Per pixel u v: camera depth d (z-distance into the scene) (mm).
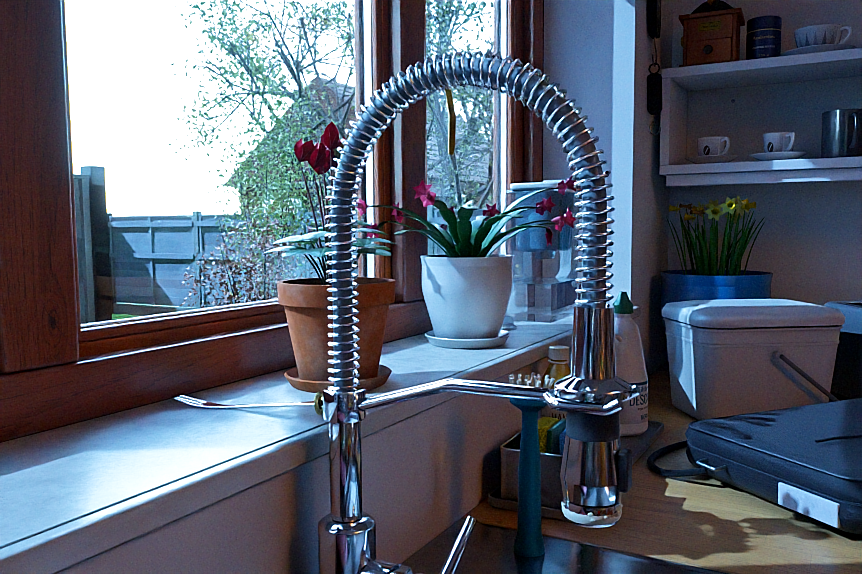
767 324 1234
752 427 972
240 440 590
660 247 1760
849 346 1340
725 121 1742
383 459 726
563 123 466
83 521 429
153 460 540
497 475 969
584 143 458
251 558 567
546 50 1576
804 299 1700
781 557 760
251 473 541
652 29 1556
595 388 458
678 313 1319
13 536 408
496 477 967
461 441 874
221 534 538
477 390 514
